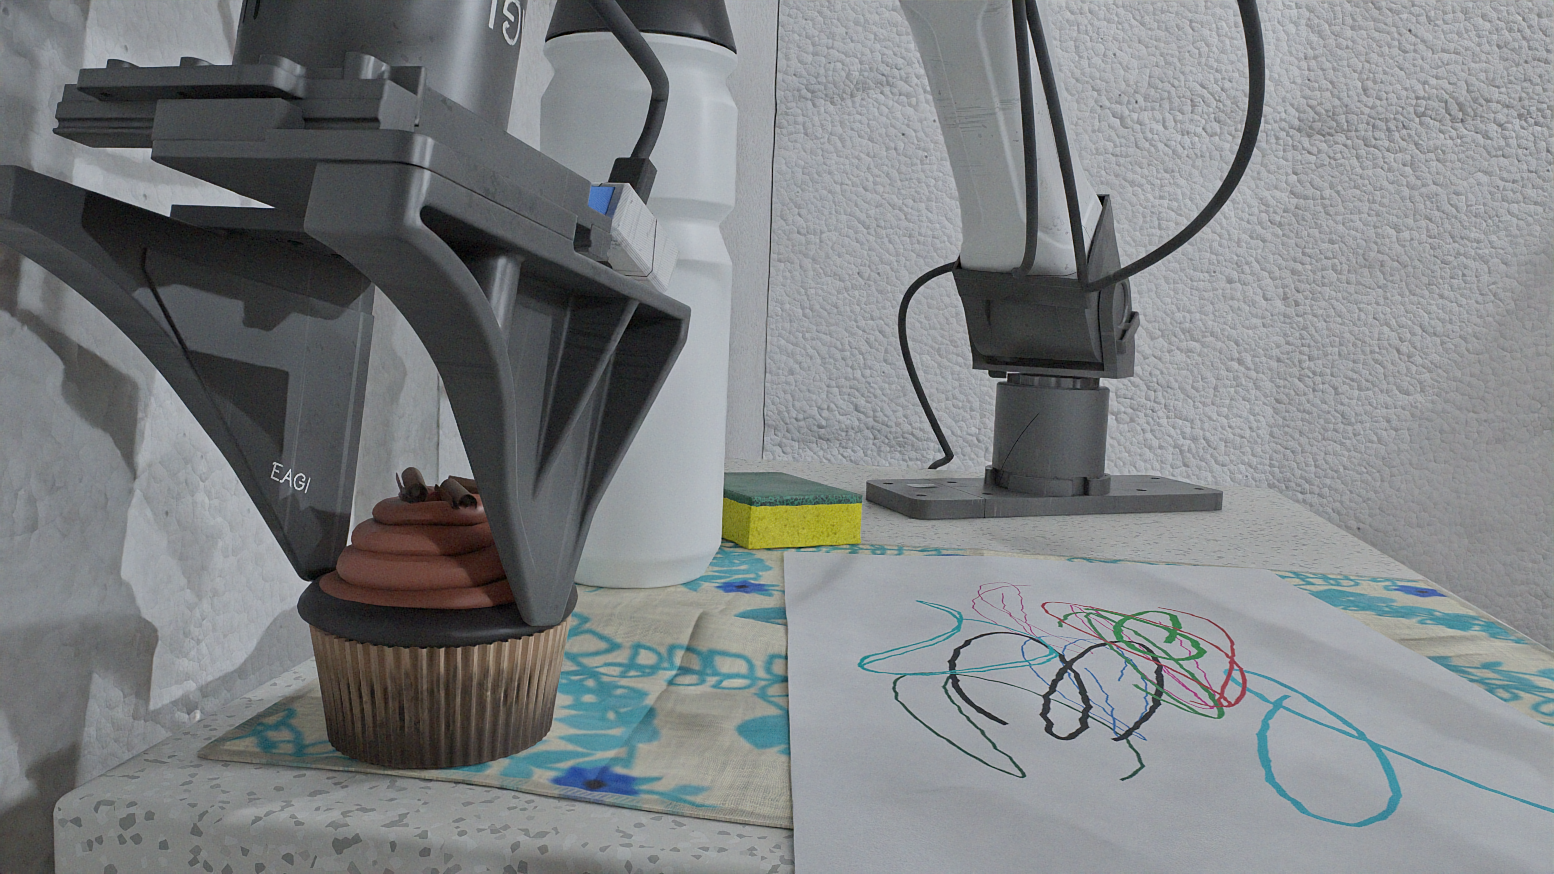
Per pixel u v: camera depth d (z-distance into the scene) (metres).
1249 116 0.413
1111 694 0.349
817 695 0.336
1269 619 0.441
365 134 0.196
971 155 0.573
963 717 0.321
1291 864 0.246
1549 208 1.291
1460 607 0.476
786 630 0.384
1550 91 1.273
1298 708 0.343
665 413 0.441
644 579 0.450
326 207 0.199
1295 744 0.312
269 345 0.288
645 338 0.284
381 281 0.215
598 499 0.285
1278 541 0.606
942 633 0.404
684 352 0.442
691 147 0.434
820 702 0.331
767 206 1.382
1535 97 1.277
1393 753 0.308
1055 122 0.522
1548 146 1.284
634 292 0.259
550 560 0.277
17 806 0.287
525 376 0.257
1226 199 0.461
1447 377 1.316
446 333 0.226
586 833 0.251
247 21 0.244
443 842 0.247
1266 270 1.335
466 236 0.219
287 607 0.402
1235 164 0.439
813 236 1.400
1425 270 1.311
